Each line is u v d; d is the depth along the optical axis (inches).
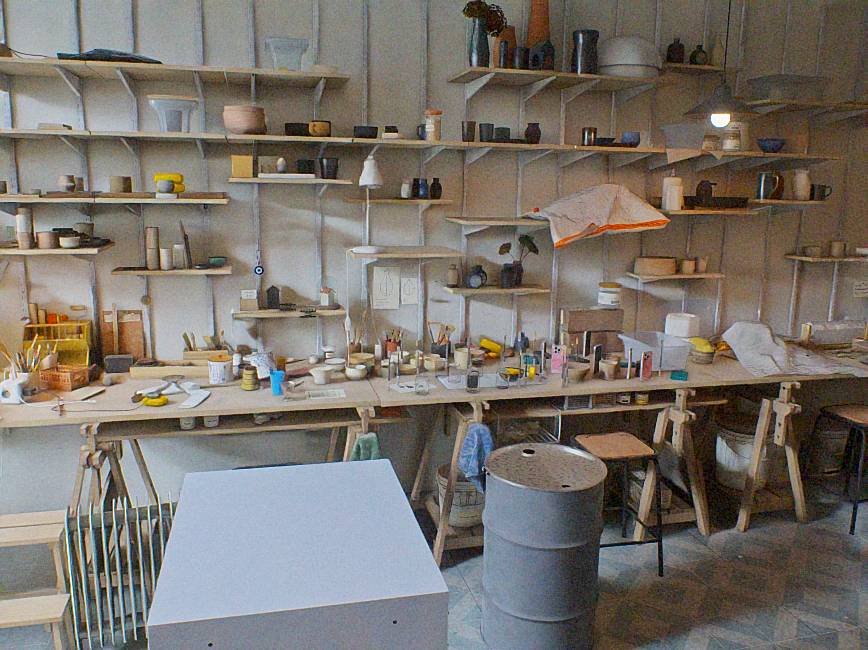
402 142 133.52
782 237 179.44
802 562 137.56
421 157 152.05
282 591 55.60
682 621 118.27
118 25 133.50
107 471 148.59
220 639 52.39
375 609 54.90
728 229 175.03
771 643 112.62
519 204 159.56
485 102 153.90
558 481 104.87
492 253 160.82
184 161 140.99
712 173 170.99
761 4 165.86
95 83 134.39
